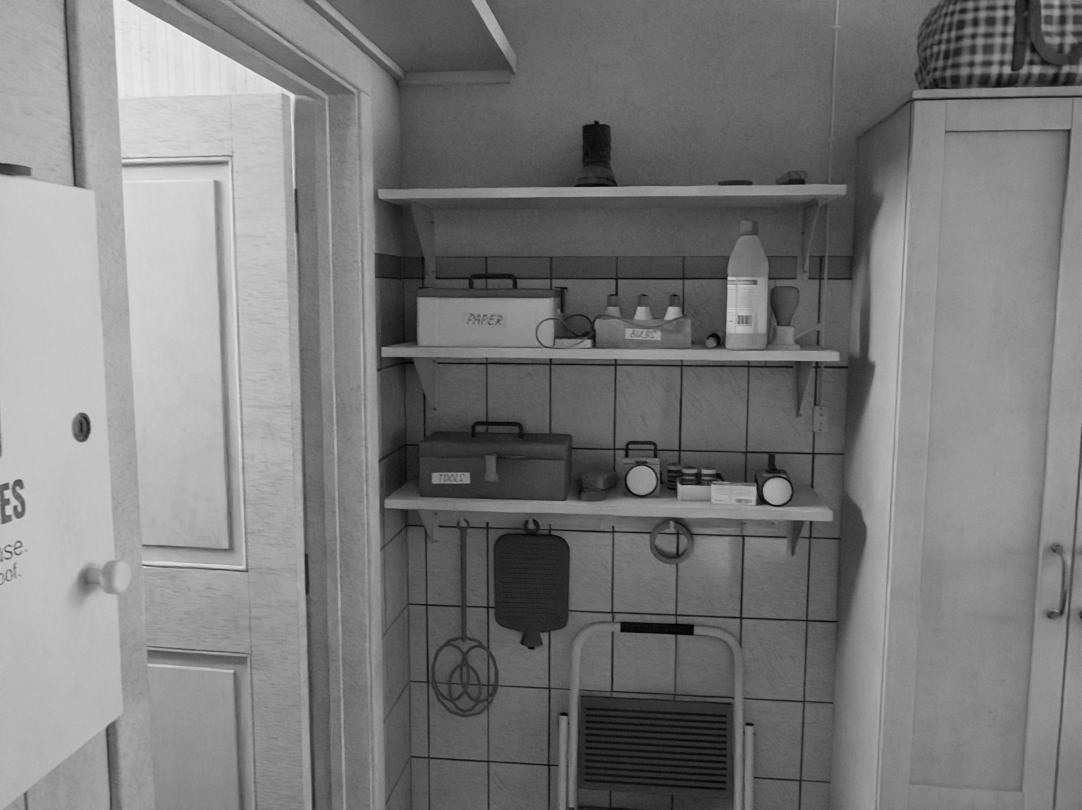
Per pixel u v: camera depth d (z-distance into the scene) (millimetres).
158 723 2079
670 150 2169
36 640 710
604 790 2269
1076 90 1636
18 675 690
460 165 2229
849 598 2123
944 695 1807
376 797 2074
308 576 2025
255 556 1982
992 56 1742
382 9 1710
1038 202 1679
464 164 2228
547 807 2405
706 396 2229
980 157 1681
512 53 2118
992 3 1745
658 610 2307
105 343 1003
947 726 1814
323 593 2017
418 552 2360
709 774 2243
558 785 2287
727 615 2289
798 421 2207
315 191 1911
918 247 1704
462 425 2306
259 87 2260
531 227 2228
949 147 1685
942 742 1819
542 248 2231
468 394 2295
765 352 1925
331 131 1892
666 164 2174
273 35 1462
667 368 2231
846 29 2093
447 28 1832
